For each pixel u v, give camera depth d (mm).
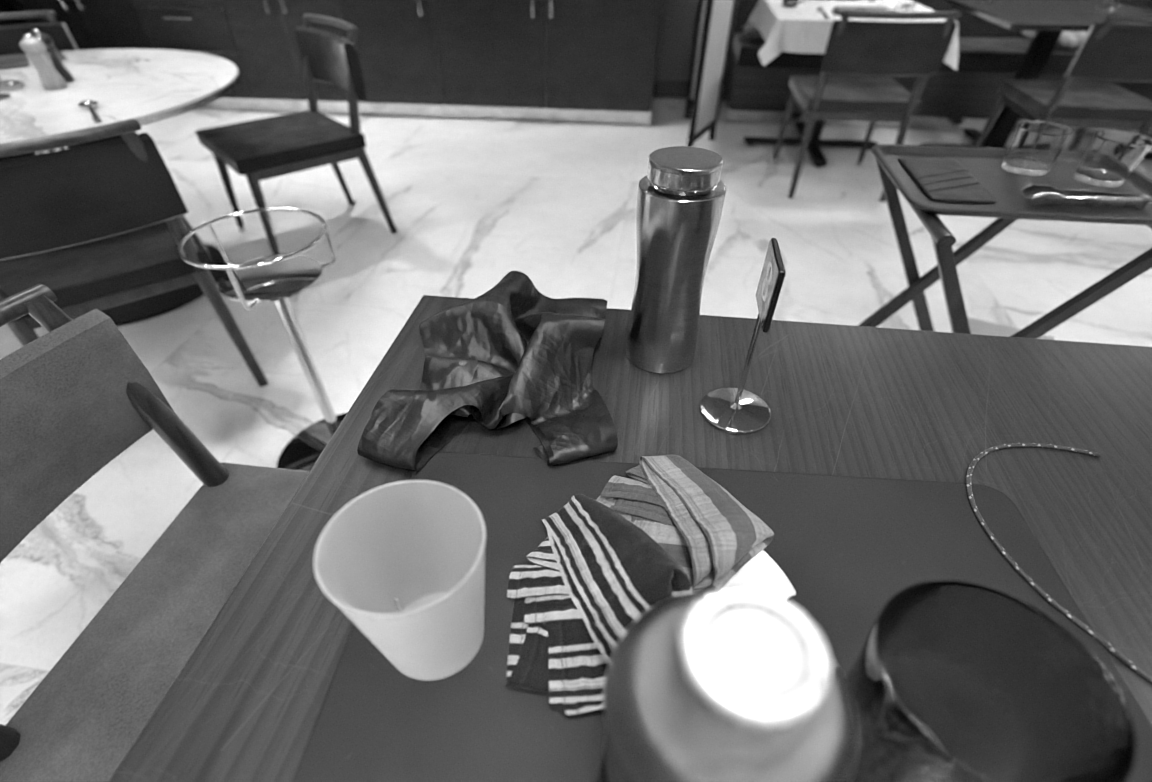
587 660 408
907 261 1437
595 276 2151
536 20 3194
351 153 2156
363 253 2301
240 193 2771
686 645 193
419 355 702
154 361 1776
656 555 429
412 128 3521
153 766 373
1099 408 623
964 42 3336
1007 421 609
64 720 619
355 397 1643
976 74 3197
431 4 3213
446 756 373
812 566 476
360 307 2000
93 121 1441
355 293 2071
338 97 3634
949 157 1218
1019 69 2863
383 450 559
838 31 2215
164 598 726
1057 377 663
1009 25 2428
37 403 647
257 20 3394
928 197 1060
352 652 424
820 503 524
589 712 392
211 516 821
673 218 540
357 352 1804
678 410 625
